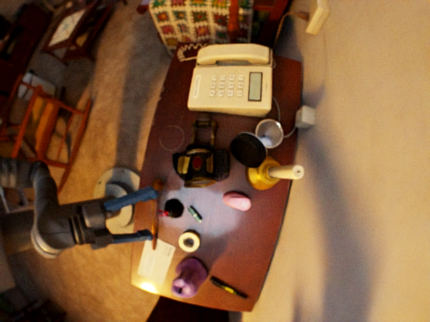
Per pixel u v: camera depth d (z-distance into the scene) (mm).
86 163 1287
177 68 521
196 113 509
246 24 771
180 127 508
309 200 371
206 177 415
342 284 175
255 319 438
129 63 1328
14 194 1326
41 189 306
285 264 396
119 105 1304
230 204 452
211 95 453
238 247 481
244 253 479
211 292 474
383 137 170
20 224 336
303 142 476
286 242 437
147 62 1319
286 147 494
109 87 1321
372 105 195
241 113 480
